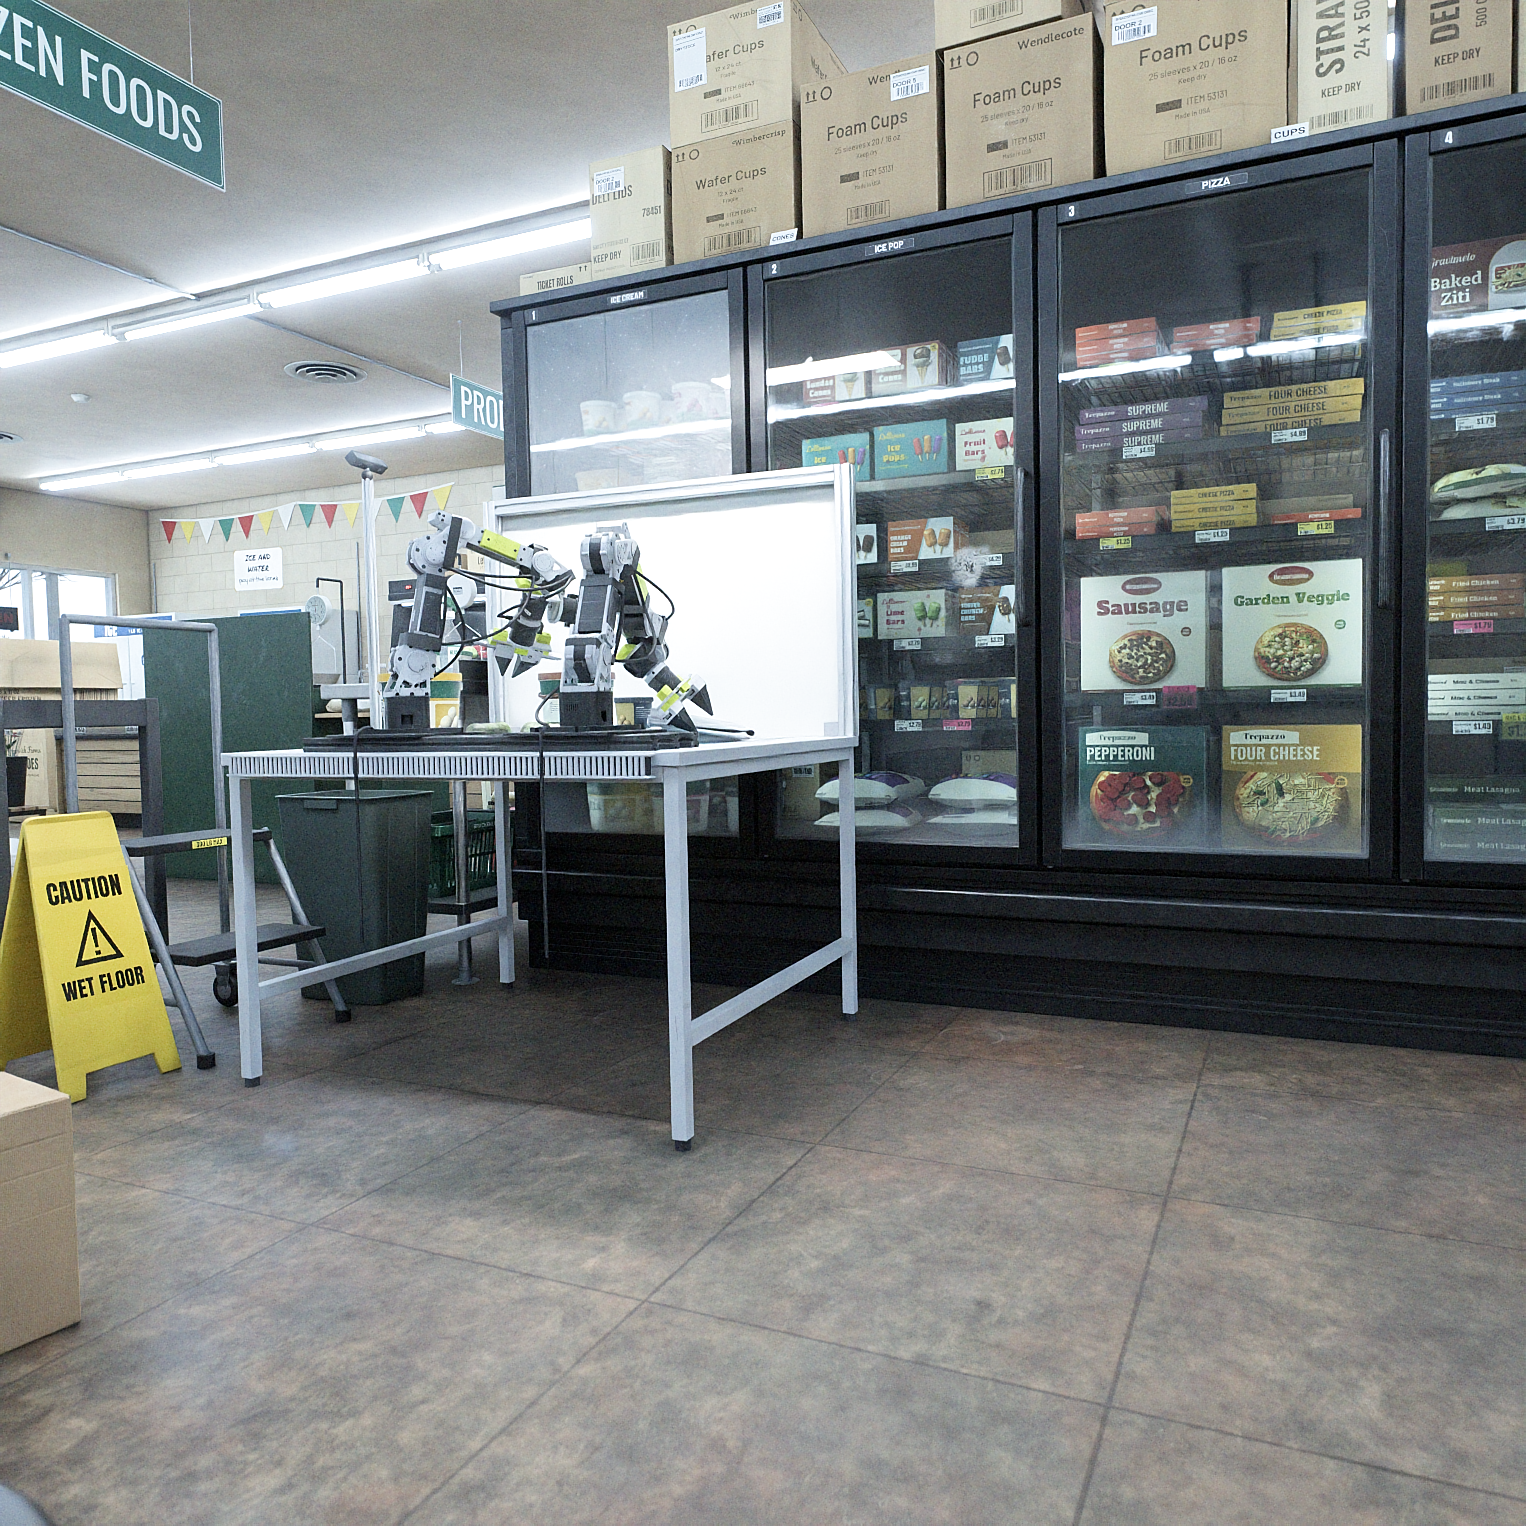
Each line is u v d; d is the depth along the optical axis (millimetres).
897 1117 2253
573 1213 1848
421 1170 2035
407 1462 1239
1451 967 2547
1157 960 2805
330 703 5465
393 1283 1631
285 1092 2475
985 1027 2871
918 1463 1221
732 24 3140
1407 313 2469
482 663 3446
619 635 2301
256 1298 1596
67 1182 1527
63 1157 1523
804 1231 1769
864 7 3981
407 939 3285
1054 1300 1550
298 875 3266
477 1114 2315
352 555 11958
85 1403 1358
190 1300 1594
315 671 11449
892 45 4212
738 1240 1743
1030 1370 1388
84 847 2580
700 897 3289
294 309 6808
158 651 5863
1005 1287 1587
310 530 12180
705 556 3086
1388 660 2517
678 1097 2095
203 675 5737
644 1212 1847
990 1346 1442
